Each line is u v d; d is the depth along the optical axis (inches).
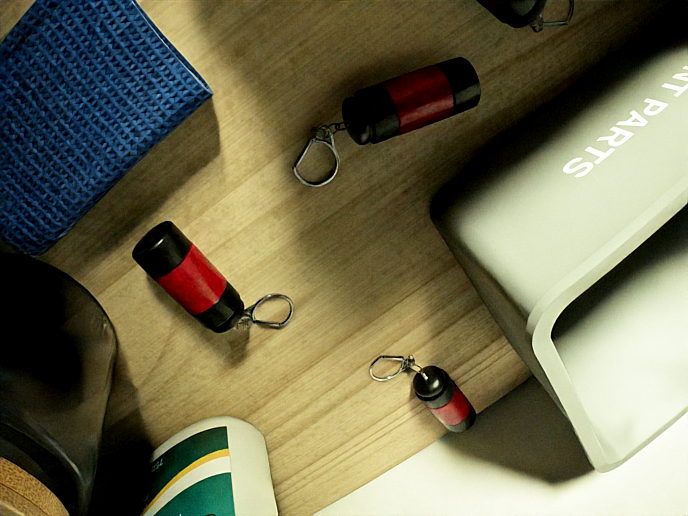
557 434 10.58
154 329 8.50
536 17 6.56
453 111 7.02
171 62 5.87
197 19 6.28
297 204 8.00
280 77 6.95
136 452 9.92
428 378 10.11
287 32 6.66
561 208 6.04
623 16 7.70
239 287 8.51
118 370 8.75
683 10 7.28
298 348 9.51
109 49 5.64
